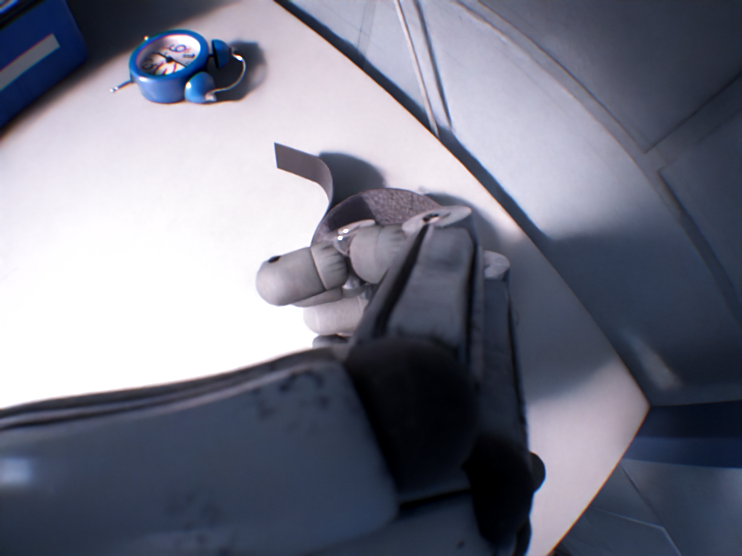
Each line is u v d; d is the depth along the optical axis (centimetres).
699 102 10.9
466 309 5.1
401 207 18.3
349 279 9.1
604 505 42.6
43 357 14.7
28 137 18.2
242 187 19.8
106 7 23.3
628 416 19.7
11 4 11.3
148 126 20.0
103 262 17.0
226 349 17.1
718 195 12.5
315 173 19.7
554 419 18.9
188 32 19.6
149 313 16.8
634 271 20.0
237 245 18.8
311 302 10.9
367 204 18.0
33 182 17.4
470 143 25.6
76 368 15.1
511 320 8.0
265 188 20.1
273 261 8.9
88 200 17.9
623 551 45.8
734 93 9.3
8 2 11.5
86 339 15.7
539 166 21.8
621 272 21.0
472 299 5.2
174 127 20.3
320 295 10.8
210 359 16.8
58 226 17.0
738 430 12.0
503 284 8.5
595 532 51.9
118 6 23.5
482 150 25.1
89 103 19.8
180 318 17.1
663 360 21.3
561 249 24.7
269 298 8.9
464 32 19.1
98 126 19.4
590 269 23.3
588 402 19.5
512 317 8.0
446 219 7.0
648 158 15.3
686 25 9.2
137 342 16.3
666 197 15.6
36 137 18.3
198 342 16.9
